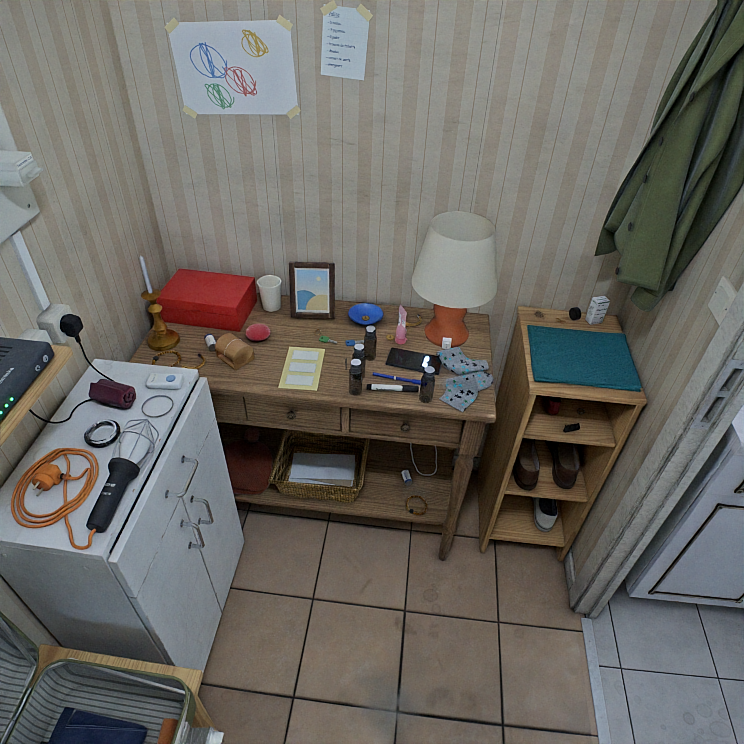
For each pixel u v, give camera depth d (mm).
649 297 1251
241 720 1517
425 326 1612
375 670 1630
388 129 1378
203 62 1319
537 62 1238
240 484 1855
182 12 1251
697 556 1536
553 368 1438
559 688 1603
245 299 1599
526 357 1483
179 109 1402
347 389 1428
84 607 1133
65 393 1265
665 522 1544
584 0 1147
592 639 1710
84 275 1292
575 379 1407
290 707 1547
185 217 1610
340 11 1215
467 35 1219
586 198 1434
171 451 1177
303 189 1511
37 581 1076
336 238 1600
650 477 1319
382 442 2048
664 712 1557
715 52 948
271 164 1474
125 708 1129
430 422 1454
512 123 1333
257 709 1540
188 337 1565
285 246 1637
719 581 1609
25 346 939
